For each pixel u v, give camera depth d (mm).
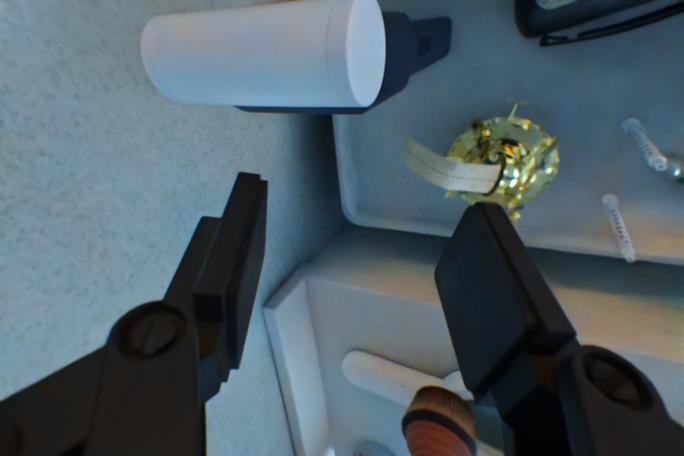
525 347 71
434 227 370
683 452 57
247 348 365
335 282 397
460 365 91
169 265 270
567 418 62
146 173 246
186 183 275
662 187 292
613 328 305
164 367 54
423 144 354
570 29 273
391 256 447
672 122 273
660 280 365
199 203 288
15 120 186
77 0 205
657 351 283
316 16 121
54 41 197
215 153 297
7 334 194
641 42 262
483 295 84
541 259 411
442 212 377
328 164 473
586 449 56
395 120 356
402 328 380
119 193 232
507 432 79
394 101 349
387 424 463
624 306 338
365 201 413
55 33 197
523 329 69
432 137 348
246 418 378
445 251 107
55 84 198
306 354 435
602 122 289
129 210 239
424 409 331
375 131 370
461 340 92
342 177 391
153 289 261
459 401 343
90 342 228
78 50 206
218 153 300
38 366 207
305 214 435
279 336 381
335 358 453
